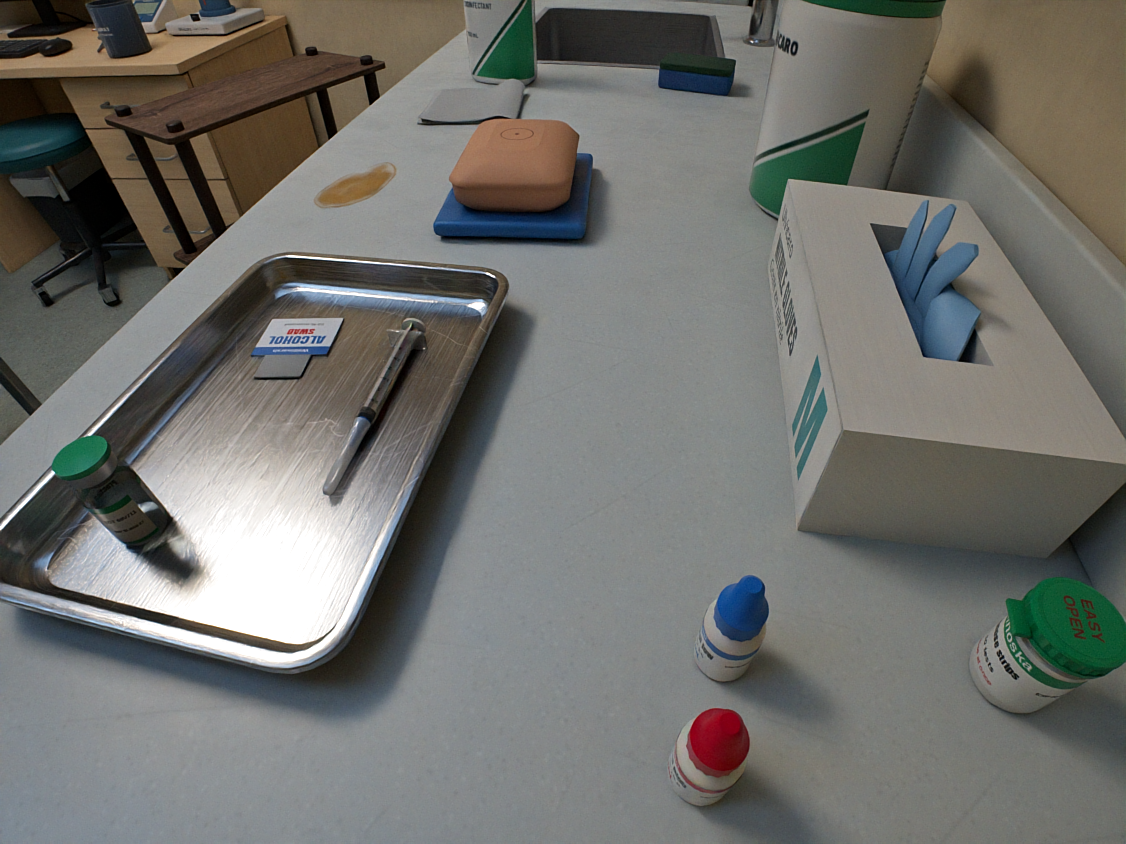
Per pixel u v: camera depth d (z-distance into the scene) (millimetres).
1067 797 194
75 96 1547
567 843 187
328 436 306
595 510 282
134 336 370
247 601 239
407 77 774
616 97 714
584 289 411
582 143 602
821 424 256
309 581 247
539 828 189
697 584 256
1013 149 369
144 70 1463
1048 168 333
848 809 194
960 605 248
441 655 231
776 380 349
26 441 304
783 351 351
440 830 188
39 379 1649
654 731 213
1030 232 320
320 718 212
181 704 212
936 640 237
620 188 526
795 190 375
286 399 325
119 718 207
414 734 210
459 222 446
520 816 192
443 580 254
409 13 1840
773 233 475
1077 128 308
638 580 257
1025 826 189
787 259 365
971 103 425
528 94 718
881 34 368
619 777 201
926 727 213
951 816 191
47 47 1538
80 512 266
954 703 219
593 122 648
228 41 1623
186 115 1168
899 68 384
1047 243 304
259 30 1748
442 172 548
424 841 186
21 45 1592
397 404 324
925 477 238
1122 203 274
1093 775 199
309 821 188
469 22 700
